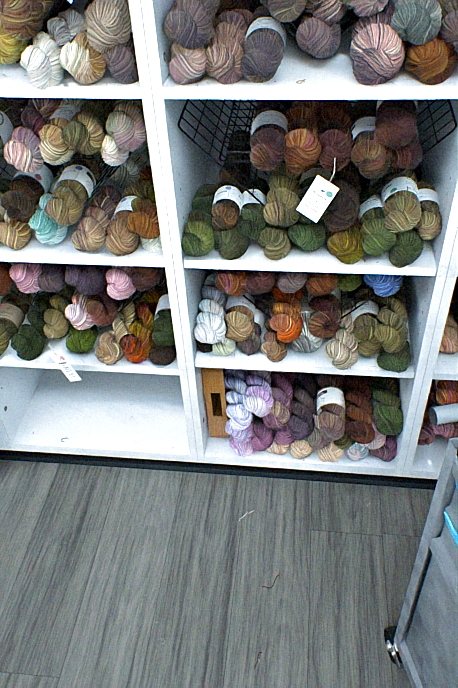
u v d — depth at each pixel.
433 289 1.314
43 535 1.723
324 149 1.175
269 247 1.300
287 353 1.541
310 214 1.213
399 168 1.335
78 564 1.658
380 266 1.297
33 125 1.288
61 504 1.790
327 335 1.472
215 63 1.071
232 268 1.341
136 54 1.068
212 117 1.647
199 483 1.820
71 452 1.828
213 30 1.142
